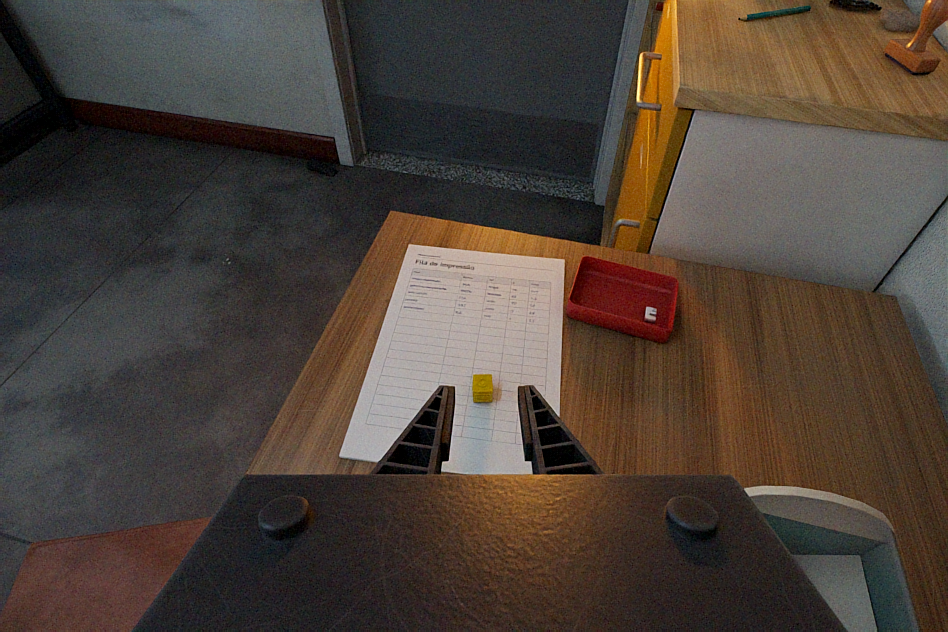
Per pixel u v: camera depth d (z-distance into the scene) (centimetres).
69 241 181.4
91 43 203.3
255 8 176.8
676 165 66.7
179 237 183.1
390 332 58.5
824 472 48.0
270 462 48.4
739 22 71.1
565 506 6.6
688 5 75.2
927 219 62.9
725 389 53.9
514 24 170.1
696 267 65.9
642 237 75.1
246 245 180.6
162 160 214.5
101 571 88.8
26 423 134.9
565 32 168.0
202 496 122.6
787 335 58.7
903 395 53.6
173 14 185.9
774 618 5.0
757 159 62.9
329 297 164.7
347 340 57.8
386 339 57.8
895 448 49.7
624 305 61.1
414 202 197.1
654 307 60.9
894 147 58.1
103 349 150.7
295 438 50.0
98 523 118.4
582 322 59.8
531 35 171.2
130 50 201.1
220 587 5.4
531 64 177.8
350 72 193.3
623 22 161.9
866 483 47.4
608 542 6.0
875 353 57.1
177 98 211.8
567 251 67.7
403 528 6.2
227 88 202.4
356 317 60.1
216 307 161.6
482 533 6.1
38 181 204.4
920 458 49.0
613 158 181.6
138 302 162.8
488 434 50.2
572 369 55.4
